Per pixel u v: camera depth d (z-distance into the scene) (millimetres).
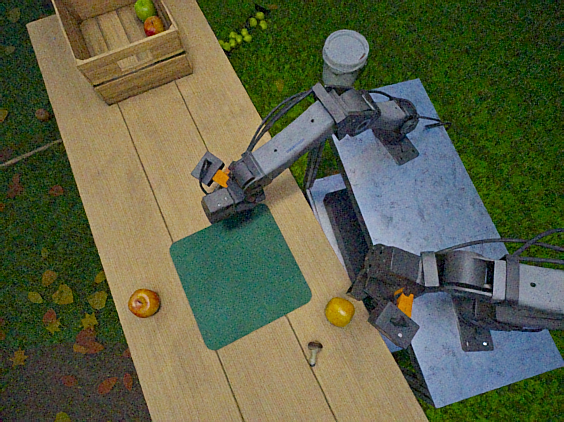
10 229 1643
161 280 816
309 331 777
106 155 928
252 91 1867
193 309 790
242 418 722
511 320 586
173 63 948
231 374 748
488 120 1825
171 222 864
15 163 1761
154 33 1002
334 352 762
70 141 943
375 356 759
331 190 1547
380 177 879
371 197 861
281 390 737
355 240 1366
